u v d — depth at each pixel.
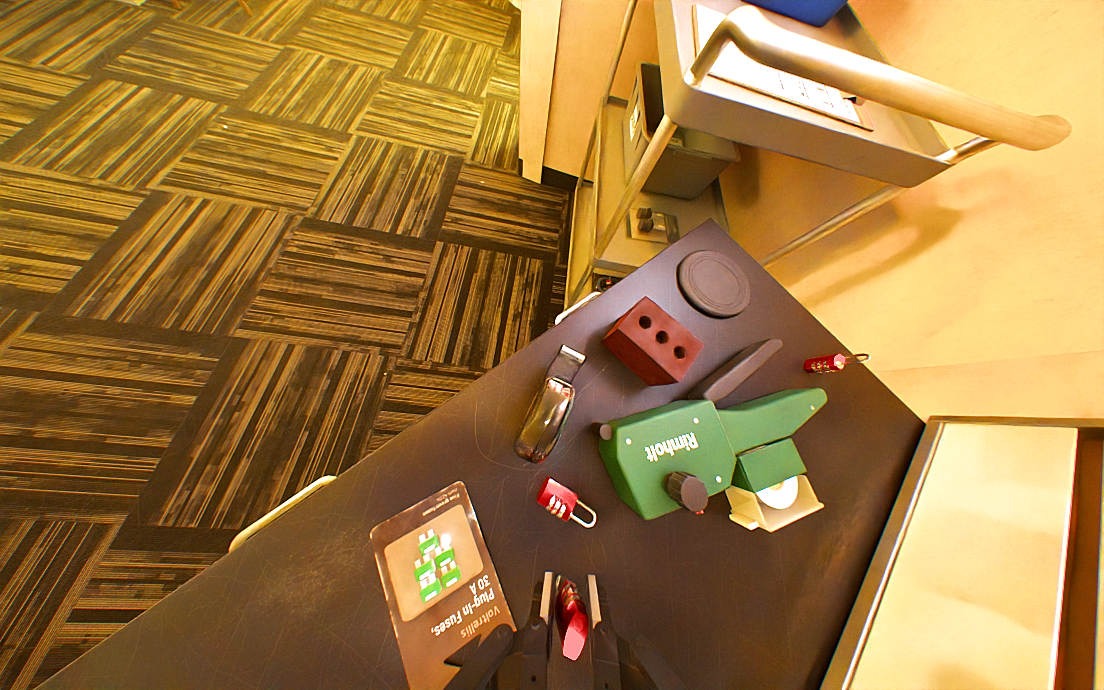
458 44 1.663
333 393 0.867
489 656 0.114
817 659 0.200
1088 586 0.164
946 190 0.379
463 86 1.528
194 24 1.329
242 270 0.952
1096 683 0.136
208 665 0.147
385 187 1.187
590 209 1.160
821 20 0.470
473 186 1.279
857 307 0.462
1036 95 0.318
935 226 0.384
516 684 0.117
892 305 0.418
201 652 0.148
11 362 0.750
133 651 0.144
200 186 1.035
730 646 0.193
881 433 0.282
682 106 0.300
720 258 0.320
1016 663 0.153
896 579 0.212
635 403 0.245
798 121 0.301
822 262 0.530
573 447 0.222
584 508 0.208
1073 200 0.286
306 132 1.217
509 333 1.048
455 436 0.209
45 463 0.691
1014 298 0.313
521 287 1.131
